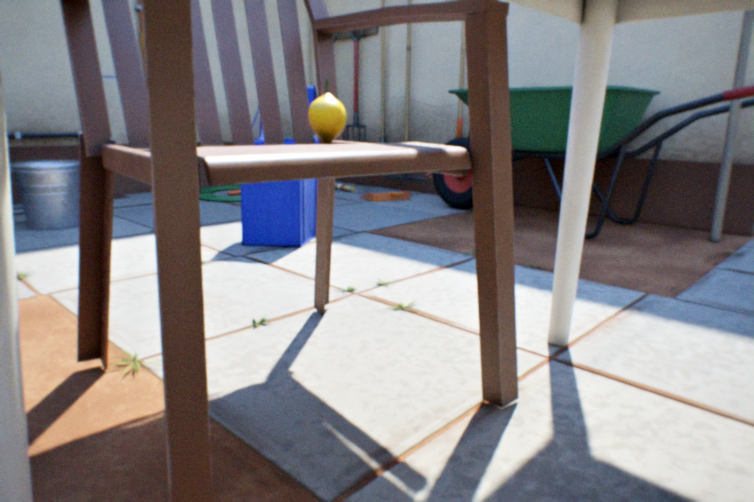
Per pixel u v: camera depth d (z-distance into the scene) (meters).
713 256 1.950
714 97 1.773
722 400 0.931
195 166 0.533
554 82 2.792
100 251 0.956
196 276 0.546
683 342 1.174
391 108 3.594
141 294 1.443
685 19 2.342
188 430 0.558
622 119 2.200
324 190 1.175
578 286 1.564
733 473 0.737
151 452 0.772
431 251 1.955
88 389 0.947
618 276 1.682
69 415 0.864
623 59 2.543
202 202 3.001
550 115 2.200
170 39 0.506
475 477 0.722
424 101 3.394
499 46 0.791
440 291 1.501
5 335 0.371
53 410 0.878
